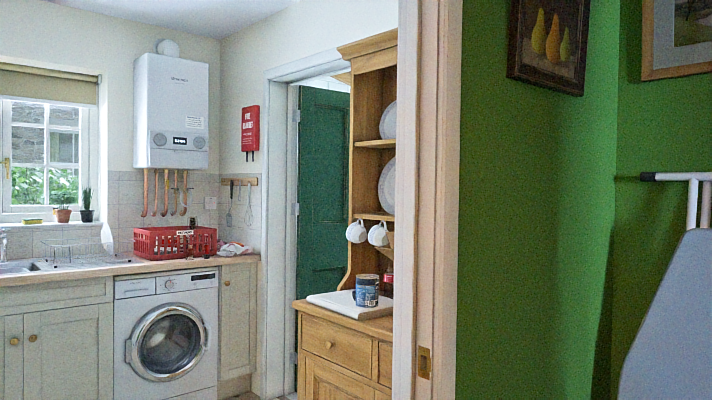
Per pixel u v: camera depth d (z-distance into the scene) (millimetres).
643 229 1458
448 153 961
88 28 3021
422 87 986
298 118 3183
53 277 2393
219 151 3590
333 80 4266
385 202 2195
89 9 2995
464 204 1027
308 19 2744
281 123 3120
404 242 1008
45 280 2372
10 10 2764
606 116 1464
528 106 1180
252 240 3212
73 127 3169
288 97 3135
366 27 2380
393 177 2205
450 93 960
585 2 1294
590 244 1415
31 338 2347
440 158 958
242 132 3240
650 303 1332
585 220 1391
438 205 962
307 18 2751
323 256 3300
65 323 2474
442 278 961
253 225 3202
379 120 2268
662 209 1420
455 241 990
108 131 3109
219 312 3034
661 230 1422
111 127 3120
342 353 1842
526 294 1195
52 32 2899
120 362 2669
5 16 2750
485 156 1071
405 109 1005
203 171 3522
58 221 2975
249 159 3253
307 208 3210
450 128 963
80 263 2594
